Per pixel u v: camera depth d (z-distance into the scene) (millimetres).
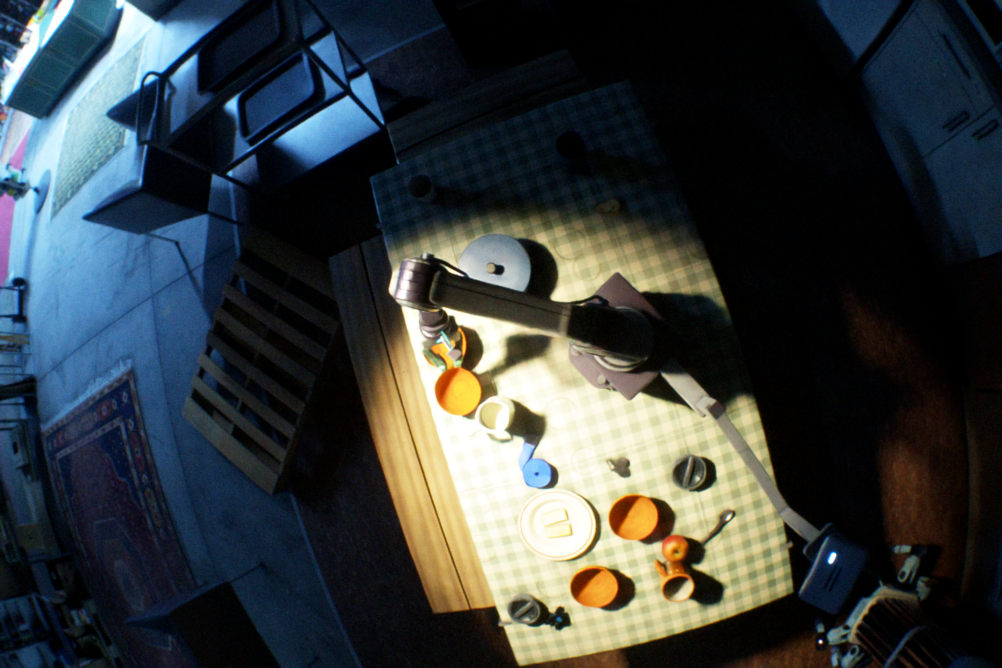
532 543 1008
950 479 1302
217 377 2043
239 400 2015
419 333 881
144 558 2277
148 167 1530
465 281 560
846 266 1545
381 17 2155
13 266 3233
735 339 962
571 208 1074
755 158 1669
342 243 2055
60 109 3274
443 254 1136
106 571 2415
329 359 1946
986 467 1081
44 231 2983
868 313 1506
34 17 3024
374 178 1202
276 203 2175
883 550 1369
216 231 2268
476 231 1122
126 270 2474
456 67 2011
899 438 1416
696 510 946
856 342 1511
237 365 2015
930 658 618
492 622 1746
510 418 988
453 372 1074
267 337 2015
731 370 959
